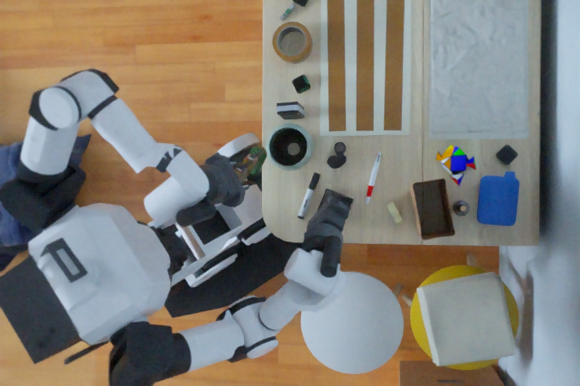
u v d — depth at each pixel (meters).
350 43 1.646
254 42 2.447
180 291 2.304
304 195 1.673
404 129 1.623
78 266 1.134
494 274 1.845
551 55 1.630
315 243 1.285
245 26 2.452
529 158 1.574
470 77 1.591
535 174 1.593
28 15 2.607
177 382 2.507
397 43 1.624
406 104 1.621
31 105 1.116
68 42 2.578
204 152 2.483
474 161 1.551
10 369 2.629
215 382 2.480
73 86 1.084
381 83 1.633
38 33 2.600
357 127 1.643
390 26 1.627
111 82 1.154
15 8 2.617
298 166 1.583
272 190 1.688
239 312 1.403
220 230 1.785
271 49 1.687
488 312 1.822
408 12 1.619
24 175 1.226
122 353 1.291
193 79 2.489
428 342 1.900
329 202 1.381
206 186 1.148
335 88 1.653
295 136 1.665
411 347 2.352
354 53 1.645
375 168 1.626
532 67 1.572
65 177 1.320
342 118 1.650
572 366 1.429
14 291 1.266
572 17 1.444
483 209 1.540
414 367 2.246
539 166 1.593
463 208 1.504
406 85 1.621
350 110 1.647
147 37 2.520
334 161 1.632
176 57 2.500
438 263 2.334
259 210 1.833
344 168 1.654
